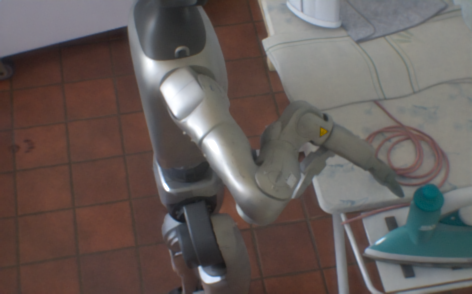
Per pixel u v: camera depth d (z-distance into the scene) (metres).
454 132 1.621
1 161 2.676
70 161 2.677
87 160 2.680
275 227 2.539
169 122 1.464
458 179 1.557
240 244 1.725
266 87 2.859
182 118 1.360
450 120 1.638
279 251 2.492
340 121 1.635
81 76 2.884
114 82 2.869
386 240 1.445
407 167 1.565
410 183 1.546
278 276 2.444
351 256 2.483
